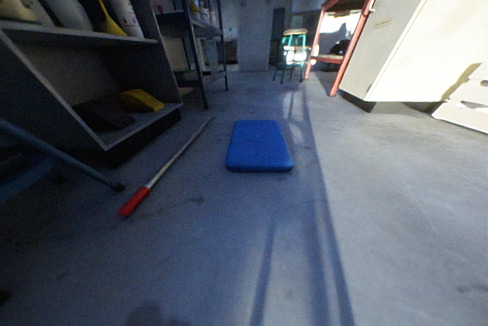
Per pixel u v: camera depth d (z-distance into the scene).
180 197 0.403
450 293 0.227
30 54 0.504
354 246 0.286
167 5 1.160
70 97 0.618
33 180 0.265
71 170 0.523
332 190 0.403
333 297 0.228
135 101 0.685
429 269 0.252
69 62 0.606
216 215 0.353
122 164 0.541
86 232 0.330
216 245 0.297
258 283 0.245
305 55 5.668
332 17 2.407
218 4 1.136
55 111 0.359
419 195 0.378
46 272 0.270
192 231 0.323
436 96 0.764
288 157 0.483
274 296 0.231
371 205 0.359
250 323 0.209
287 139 0.650
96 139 0.415
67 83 0.605
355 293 0.231
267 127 0.692
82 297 0.239
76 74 0.631
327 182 0.428
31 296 0.243
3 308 0.232
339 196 0.385
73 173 0.508
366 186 0.410
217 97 1.362
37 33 0.326
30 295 0.244
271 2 2.397
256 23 2.615
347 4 1.536
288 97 1.261
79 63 0.638
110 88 0.775
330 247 0.286
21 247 0.309
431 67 0.688
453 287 0.232
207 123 0.820
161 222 0.344
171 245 0.300
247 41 2.816
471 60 0.649
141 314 0.221
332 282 0.243
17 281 0.260
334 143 0.606
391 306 0.218
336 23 2.447
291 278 0.249
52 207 0.392
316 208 0.358
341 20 2.413
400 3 0.651
